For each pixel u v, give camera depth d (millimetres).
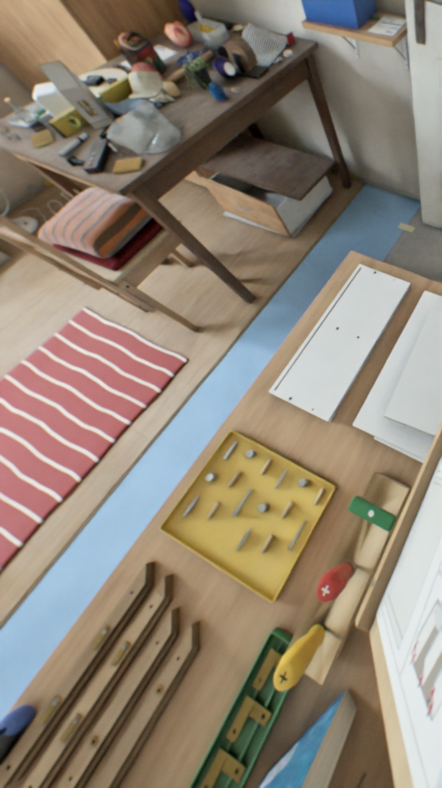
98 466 1317
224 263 1809
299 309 1675
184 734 441
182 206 2023
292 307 1680
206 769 424
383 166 1941
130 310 1666
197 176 1915
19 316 1651
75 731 431
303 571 526
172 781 422
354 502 451
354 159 1993
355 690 461
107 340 1578
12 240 1141
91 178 1012
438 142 1443
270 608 504
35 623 1093
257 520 557
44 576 1153
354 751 434
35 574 1150
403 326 738
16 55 1642
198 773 413
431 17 1062
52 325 1625
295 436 625
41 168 1253
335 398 643
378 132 1749
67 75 1018
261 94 1327
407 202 2045
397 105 1568
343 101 1677
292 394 647
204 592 513
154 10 1464
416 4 1043
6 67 1800
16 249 1861
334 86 1626
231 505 567
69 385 1473
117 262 1211
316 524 550
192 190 2092
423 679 180
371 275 786
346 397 661
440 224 1901
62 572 1159
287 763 392
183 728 444
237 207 1807
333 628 439
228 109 1194
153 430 1383
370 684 464
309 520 556
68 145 1064
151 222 1306
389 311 738
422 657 191
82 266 1102
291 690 461
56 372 1503
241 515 560
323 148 2026
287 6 1395
